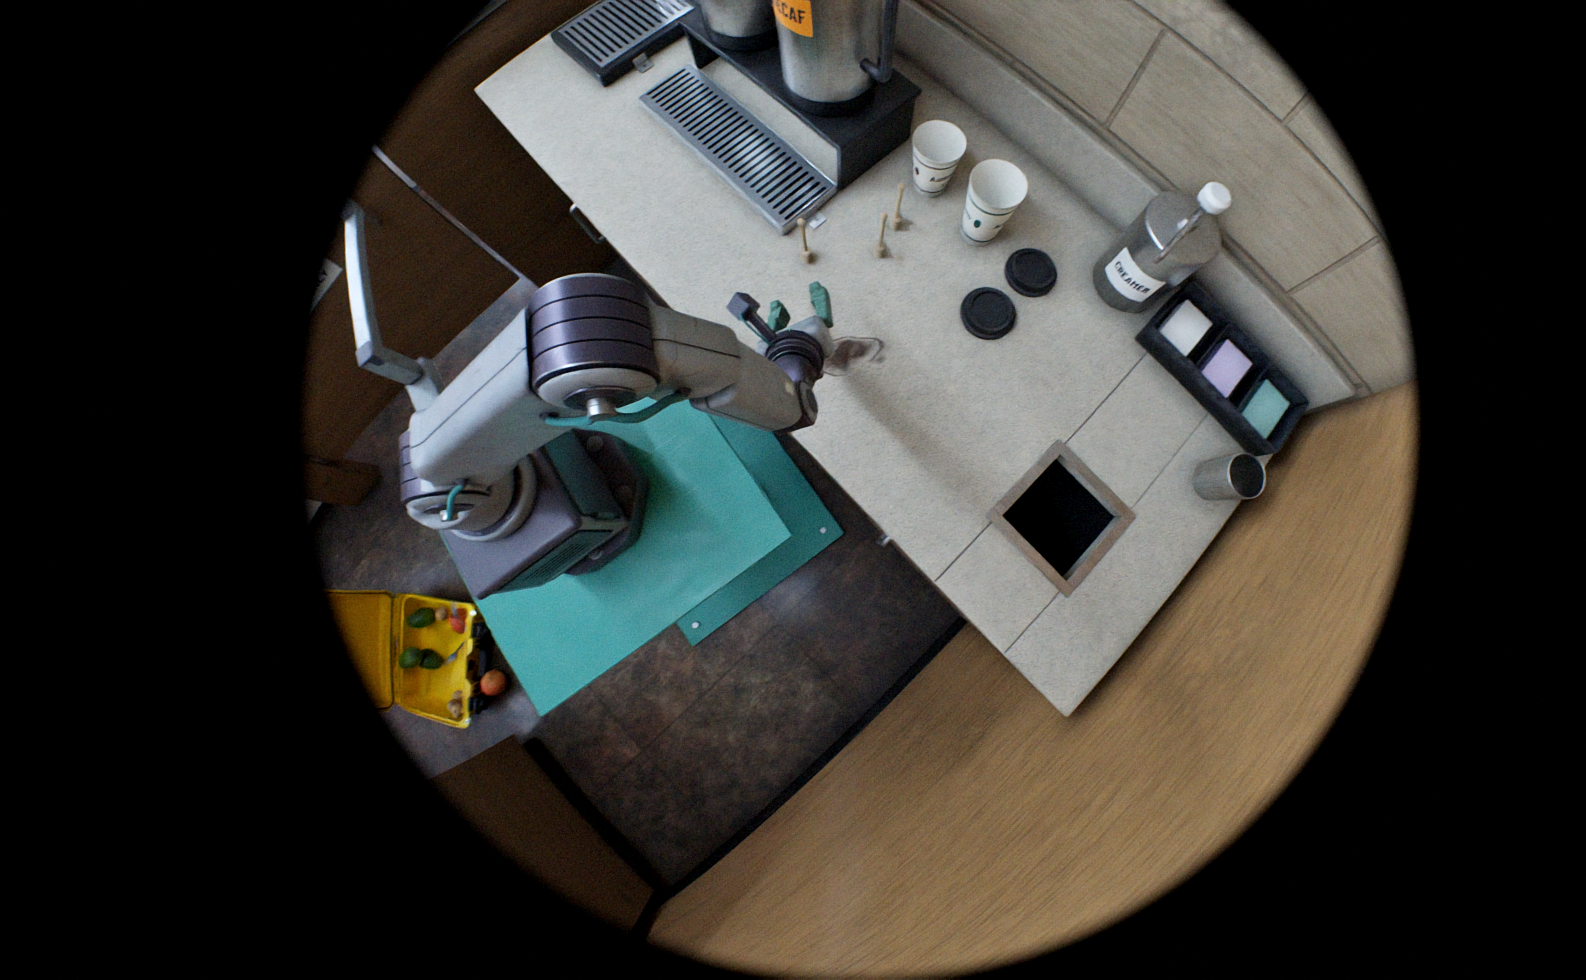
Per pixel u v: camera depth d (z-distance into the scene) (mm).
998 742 825
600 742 1449
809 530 1594
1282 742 399
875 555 1596
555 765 1416
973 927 498
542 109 905
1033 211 875
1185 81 598
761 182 846
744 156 857
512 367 249
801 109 774
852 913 685
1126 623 730
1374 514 510
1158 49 593
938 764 915
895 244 853
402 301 1236
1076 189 877
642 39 906
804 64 676
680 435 788
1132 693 660
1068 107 780
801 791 1330
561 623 722
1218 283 778
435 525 458
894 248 851
